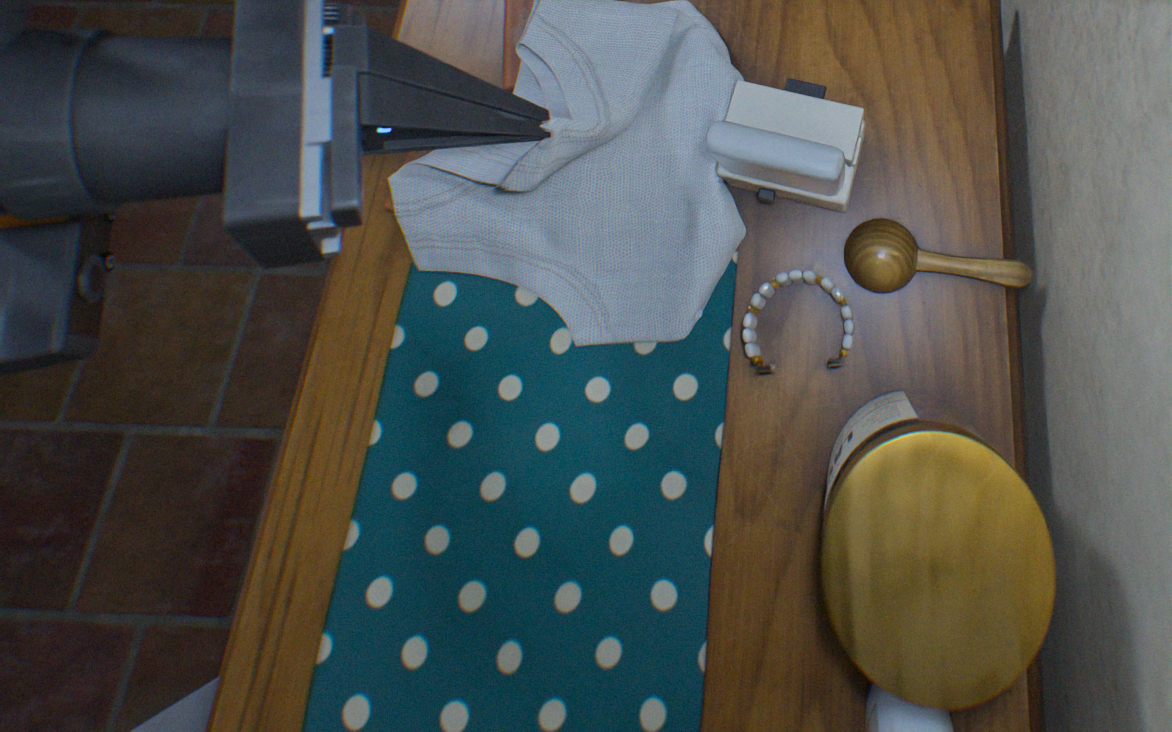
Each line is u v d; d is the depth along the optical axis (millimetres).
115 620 963
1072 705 324
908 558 237
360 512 343
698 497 343
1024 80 438
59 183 188
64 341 228
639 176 382
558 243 374
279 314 1100
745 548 337
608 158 382
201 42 215
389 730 313
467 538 339
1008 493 243
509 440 353
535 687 318
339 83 217
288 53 217
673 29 417
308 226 210
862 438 277
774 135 306
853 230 385
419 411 358
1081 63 331
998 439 352
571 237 375
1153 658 242
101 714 926
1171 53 238
